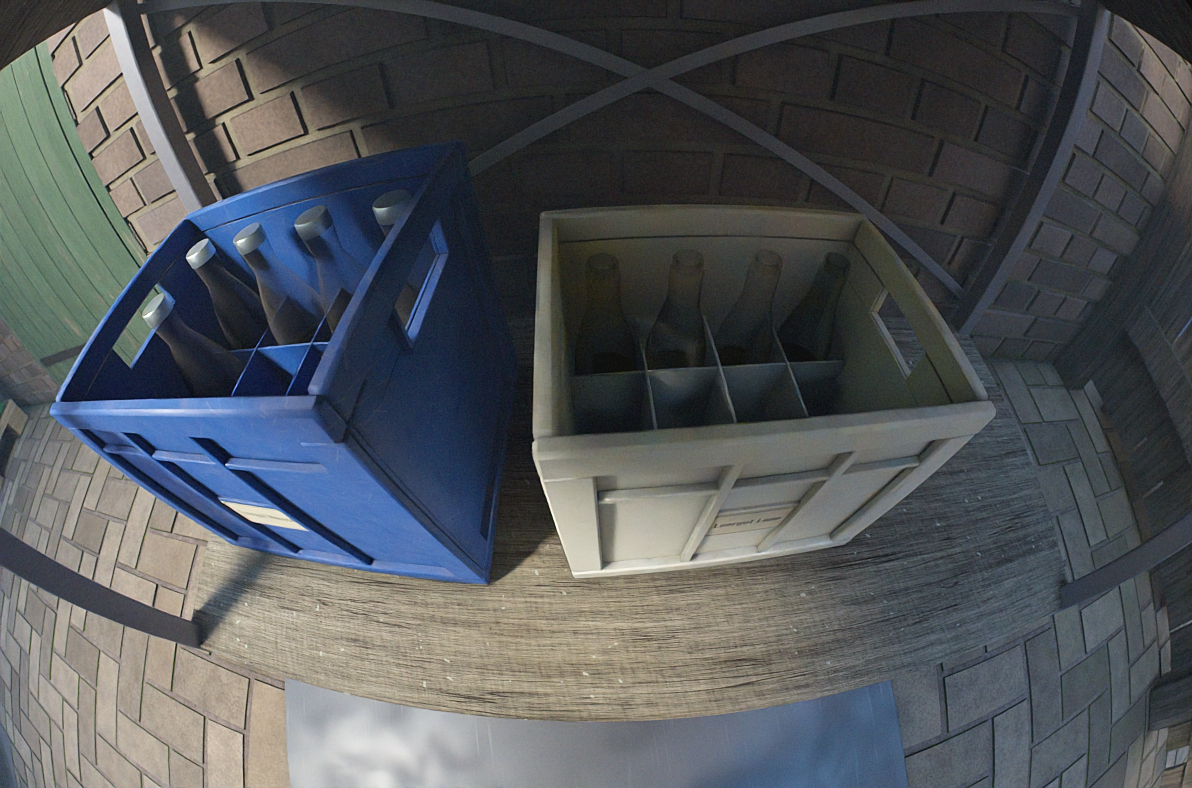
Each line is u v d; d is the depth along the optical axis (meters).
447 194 0.309
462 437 0.397
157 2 0.172
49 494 0.657
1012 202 0.443
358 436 0.206
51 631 0.426
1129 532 0.459
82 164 0.317
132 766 0.319
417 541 0.317
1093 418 0.638
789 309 0.432
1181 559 0.266
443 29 0.337
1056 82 0.242
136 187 0.403
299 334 0.493
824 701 0.441
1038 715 0.339
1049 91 0.260
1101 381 0.597
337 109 0.398
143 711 0.399
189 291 0.371
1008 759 0.315
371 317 0.216
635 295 0.413
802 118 0.417
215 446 0.227
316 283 0.451
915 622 0.376
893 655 0.360
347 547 0.385
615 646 0.402
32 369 0.715
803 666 0.371
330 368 0.184
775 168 0.482
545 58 0.377
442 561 0.365
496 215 0.554
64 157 0.284
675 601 0.424
